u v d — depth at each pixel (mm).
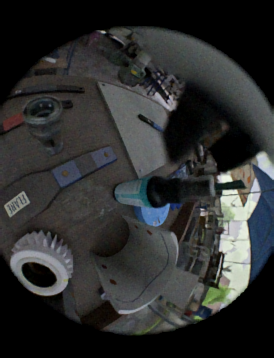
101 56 1057
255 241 1286
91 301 72
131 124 199
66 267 55
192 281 50
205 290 1434
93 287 87
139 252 119
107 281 61
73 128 118
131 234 153
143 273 85
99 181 139
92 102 143
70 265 63
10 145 50
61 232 88
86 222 114
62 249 72
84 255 99
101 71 1032
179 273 65
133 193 99
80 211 112
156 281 69
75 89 110
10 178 52
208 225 4493
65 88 96
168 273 72
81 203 115
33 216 61
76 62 668
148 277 77
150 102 298
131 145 187
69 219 100
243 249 7184
